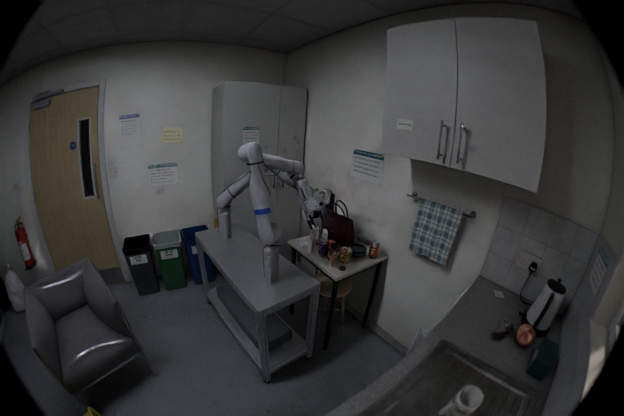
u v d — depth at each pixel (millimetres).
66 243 1493
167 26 1275
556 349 361
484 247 1014
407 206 1427
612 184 324
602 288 254
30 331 397
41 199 1220
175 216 2197
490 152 710
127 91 1548
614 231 265
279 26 1568
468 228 1092
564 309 564
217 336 1615
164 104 1808
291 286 1237
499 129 658
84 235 1623
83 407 546
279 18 1414
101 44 1149
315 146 2142
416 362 585
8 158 789
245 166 1983
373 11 1182
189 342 1495
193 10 1120
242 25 1509
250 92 1793
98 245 1742
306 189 1318
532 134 545
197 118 2041
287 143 2146
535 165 558
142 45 1457
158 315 1686
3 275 786
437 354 600
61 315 816
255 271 1345
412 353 623
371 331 1784
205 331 1641
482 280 990
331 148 1963
